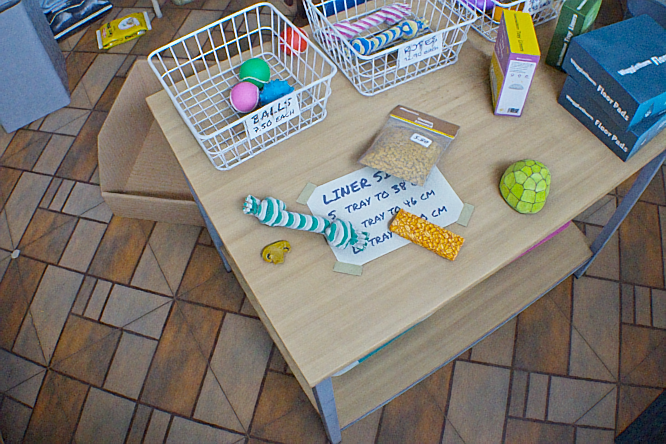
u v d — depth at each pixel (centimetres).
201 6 250.5
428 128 100.5
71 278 174.0
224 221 92.5
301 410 150.4
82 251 179.6
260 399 152.3
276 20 241.2
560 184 94.7
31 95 202.6
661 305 162.3
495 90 102.4
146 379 155.5
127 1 258.3
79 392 152.7
